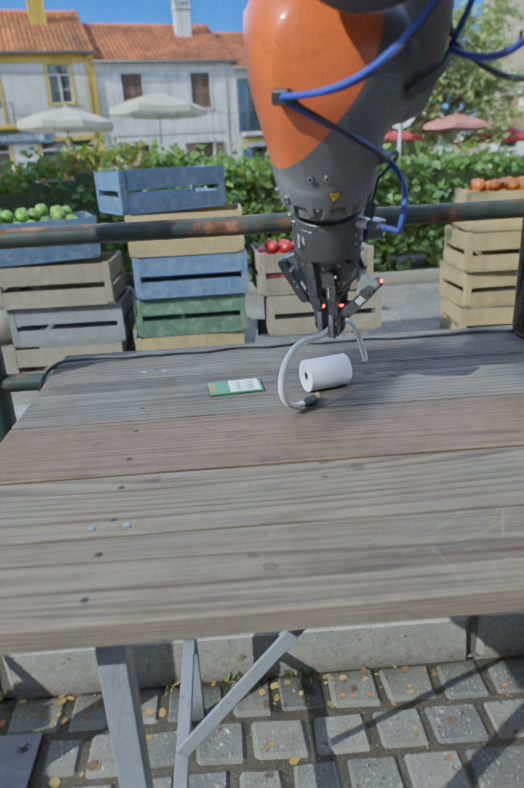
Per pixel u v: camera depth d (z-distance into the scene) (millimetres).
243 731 1217
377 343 992
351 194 585
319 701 1272
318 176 565
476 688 1279
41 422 762
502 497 547
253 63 516
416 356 921
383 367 882
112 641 431
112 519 547
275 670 1340
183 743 910
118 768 554
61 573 479
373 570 462
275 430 702
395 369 872
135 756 550
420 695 1272
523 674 1308
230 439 687
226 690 1316
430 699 1268
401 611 436
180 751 912
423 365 881
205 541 508
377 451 641
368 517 533
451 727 1198
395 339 1007
